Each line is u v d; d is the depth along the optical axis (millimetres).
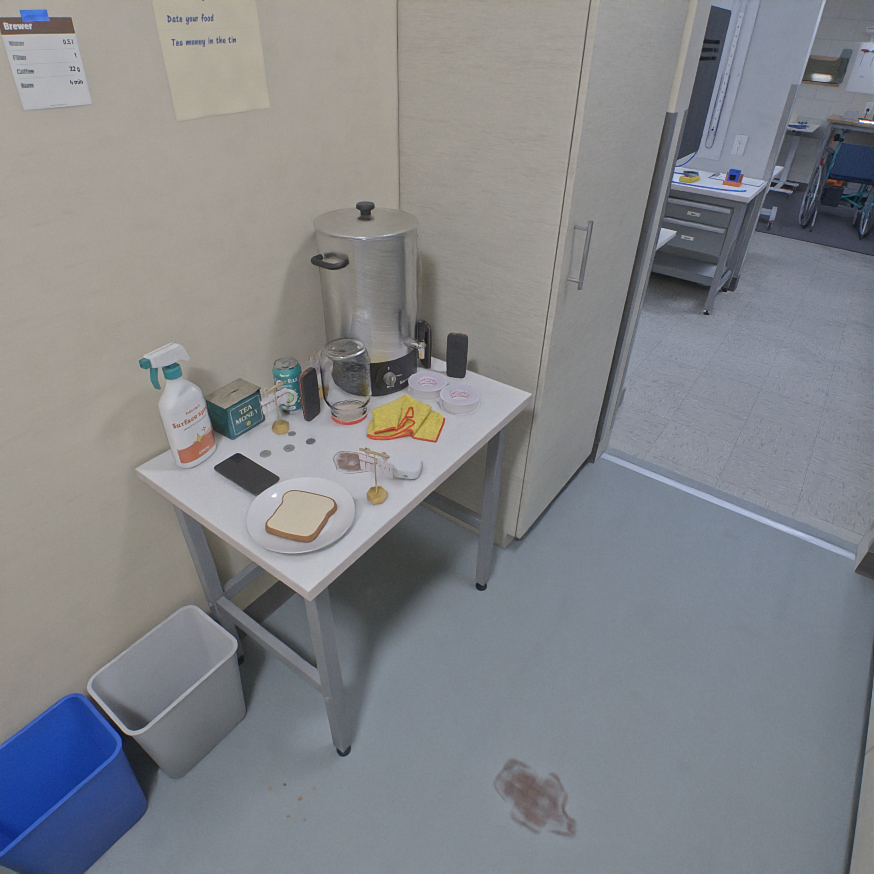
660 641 1702
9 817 1156
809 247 4966
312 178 1280
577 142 1202
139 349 1089
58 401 995
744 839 1268
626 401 2794
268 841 1252
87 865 1178
